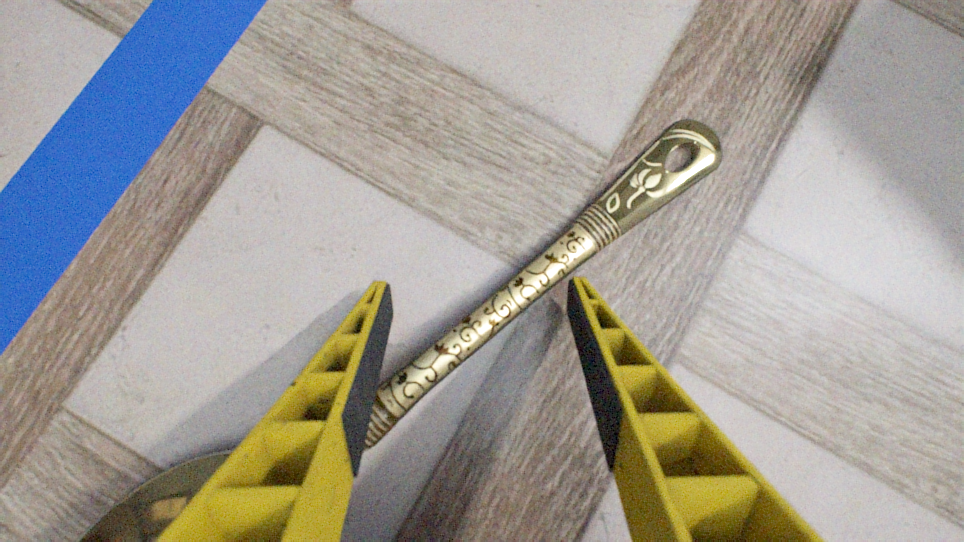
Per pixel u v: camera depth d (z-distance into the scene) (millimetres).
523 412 155
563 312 160
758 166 171
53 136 164
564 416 155
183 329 156
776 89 175
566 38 176
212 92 169
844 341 162
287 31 173
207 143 166
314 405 111
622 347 123
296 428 94
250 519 83
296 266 160
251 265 160
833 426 157
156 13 172
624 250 164
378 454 152
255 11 174
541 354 158
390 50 173
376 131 168
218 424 152
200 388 153
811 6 181
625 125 171
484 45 175
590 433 155
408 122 169
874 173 171
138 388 153
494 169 167
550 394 156
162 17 172
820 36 179
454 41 174
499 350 158
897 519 153
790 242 167
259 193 164
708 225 167
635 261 164
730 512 84
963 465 157
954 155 173
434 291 160
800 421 157
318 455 88
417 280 161
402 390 130
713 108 173
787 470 155
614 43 176
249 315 157
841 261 166
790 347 161
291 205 163
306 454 97
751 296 163
